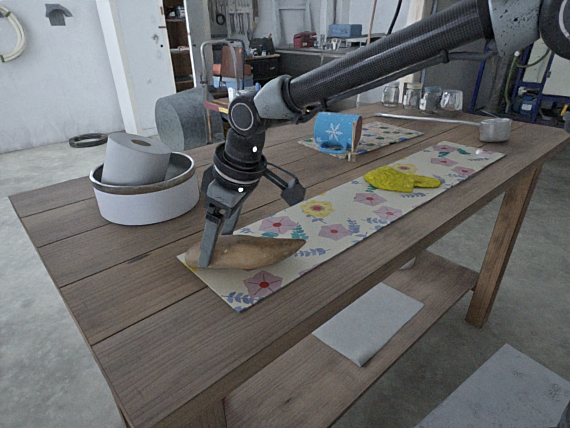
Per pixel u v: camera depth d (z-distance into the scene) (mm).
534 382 586
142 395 394
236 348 447
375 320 1348
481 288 1526
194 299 526
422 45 295
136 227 710
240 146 431
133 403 386
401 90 3703
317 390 1105
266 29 5389
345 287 542
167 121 3337
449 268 1617
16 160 3623
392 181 838
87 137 4209
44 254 634
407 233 672
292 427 1008
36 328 1649
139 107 4088
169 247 646
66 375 1429
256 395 1094
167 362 431
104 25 3822
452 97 1354
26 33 3612
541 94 3867
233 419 1031
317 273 573
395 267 622
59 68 3888
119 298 531
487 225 2361
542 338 1545
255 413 1045
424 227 689
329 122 1055
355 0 6050
